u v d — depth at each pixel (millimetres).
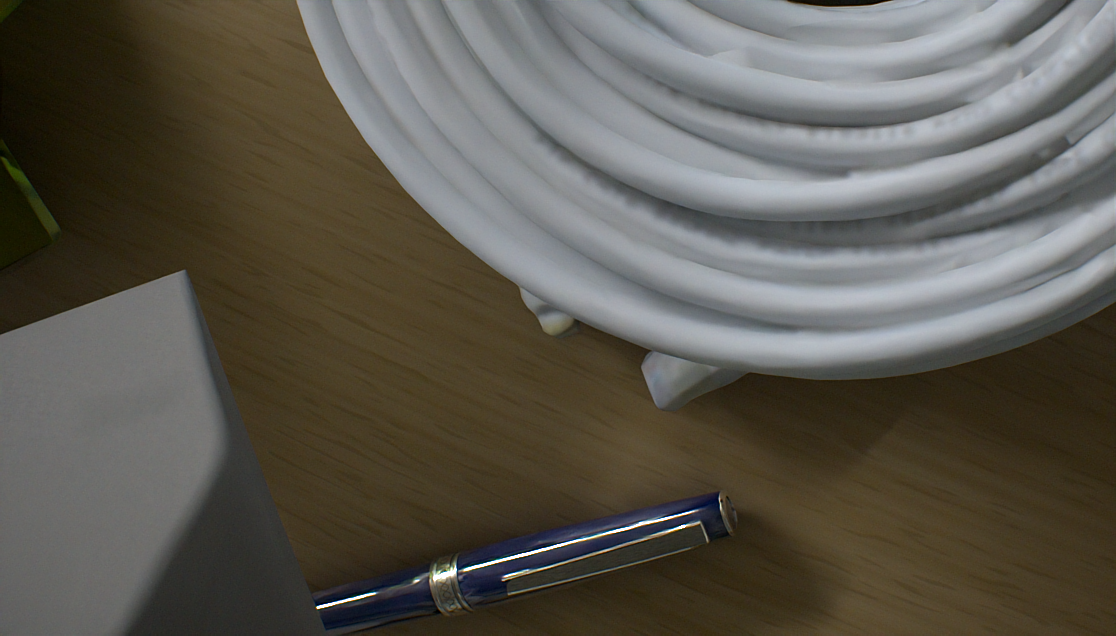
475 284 270
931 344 192
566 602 280
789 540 267
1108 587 255
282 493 290
